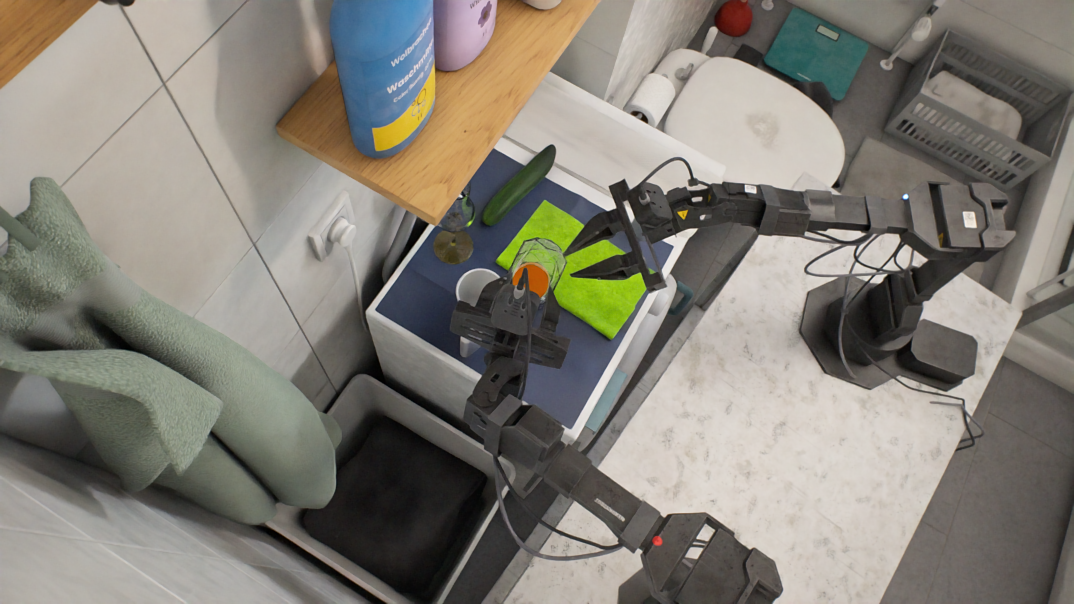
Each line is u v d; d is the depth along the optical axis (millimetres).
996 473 2108
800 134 1921
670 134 1894
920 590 1968
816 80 2552
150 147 624
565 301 1252
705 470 1237
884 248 1430
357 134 738
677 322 2193
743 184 956
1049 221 2280
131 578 436
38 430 689
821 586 1184
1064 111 2369
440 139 791
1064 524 2071
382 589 1469
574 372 1218
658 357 1999
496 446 847
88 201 591
